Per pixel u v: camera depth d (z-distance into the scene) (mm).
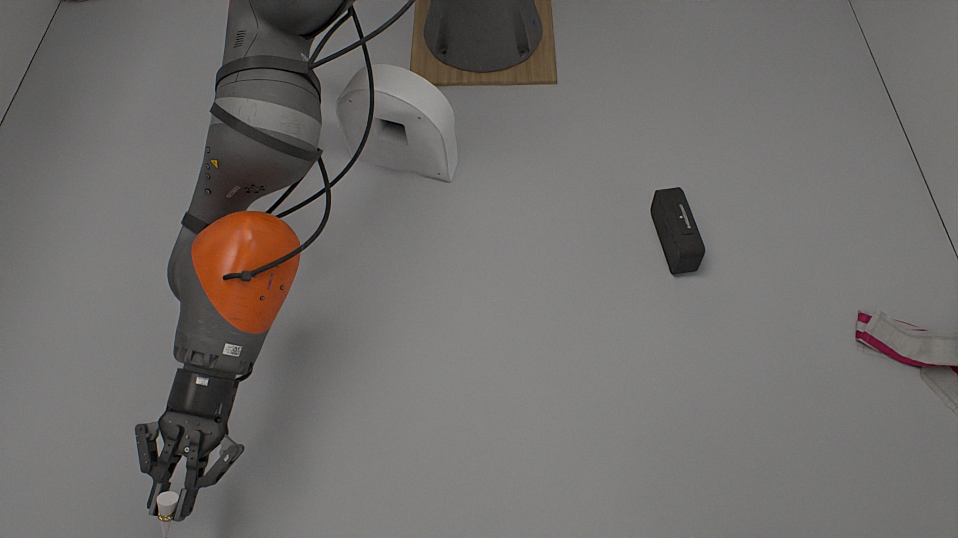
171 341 1100
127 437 1019
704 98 1366
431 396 1048
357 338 1100
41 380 1067
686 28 1474
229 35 942
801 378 1057
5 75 1364
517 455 1000
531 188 1253
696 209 1225
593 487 975
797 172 1267
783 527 945
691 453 999
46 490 980
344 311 1125
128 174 1279
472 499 968
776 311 1118
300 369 1073
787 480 977
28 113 1362
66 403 1047
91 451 1009
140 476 989
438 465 993
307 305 1132
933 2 1223
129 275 1165
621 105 1359
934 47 1222
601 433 1015
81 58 1443
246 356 875
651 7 1510
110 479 987
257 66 884
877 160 1280
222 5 1527
